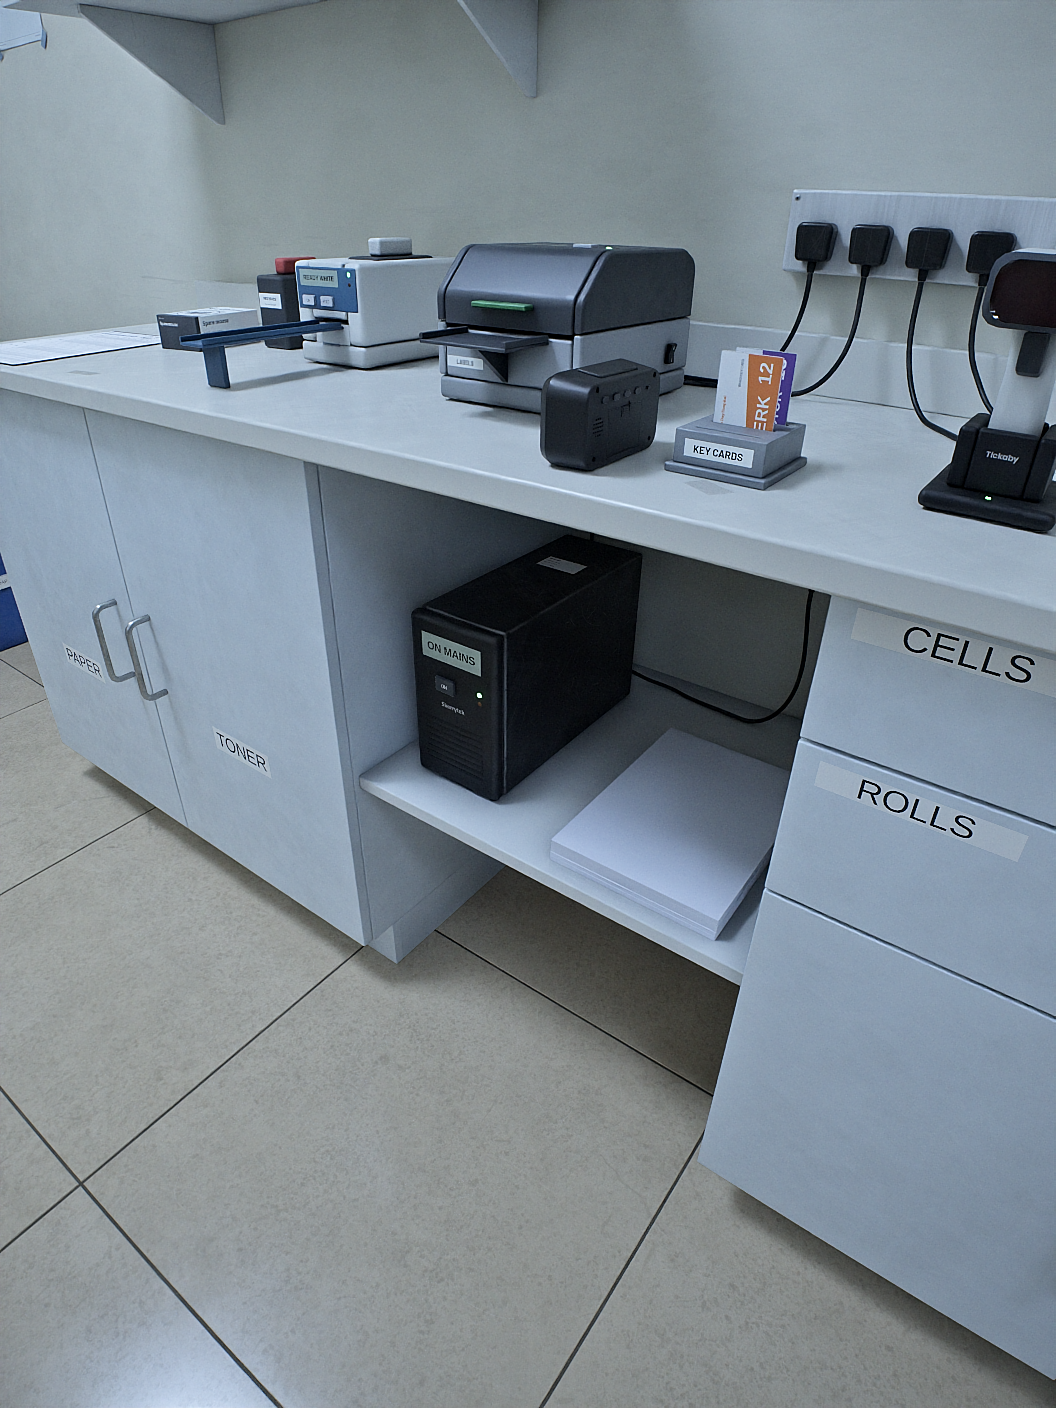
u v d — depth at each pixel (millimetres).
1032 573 505
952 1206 735
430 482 713
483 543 1138
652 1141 1061
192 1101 1096
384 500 954
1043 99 758
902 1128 732
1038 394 561
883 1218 797
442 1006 1241
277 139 1339
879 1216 799
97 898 1417
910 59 807
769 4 858
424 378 1040
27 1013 1207
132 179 1597
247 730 1156
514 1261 932
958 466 599
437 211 1218
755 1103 840
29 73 1652
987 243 797
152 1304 880
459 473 689
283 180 1368
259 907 1409
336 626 958
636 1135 1068
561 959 1324
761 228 964
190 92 1325
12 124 1761
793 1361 845
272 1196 990
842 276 934
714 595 1215
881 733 587
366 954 1325
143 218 1626
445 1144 1054
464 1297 898
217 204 1485
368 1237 952
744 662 1232
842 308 949
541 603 989
